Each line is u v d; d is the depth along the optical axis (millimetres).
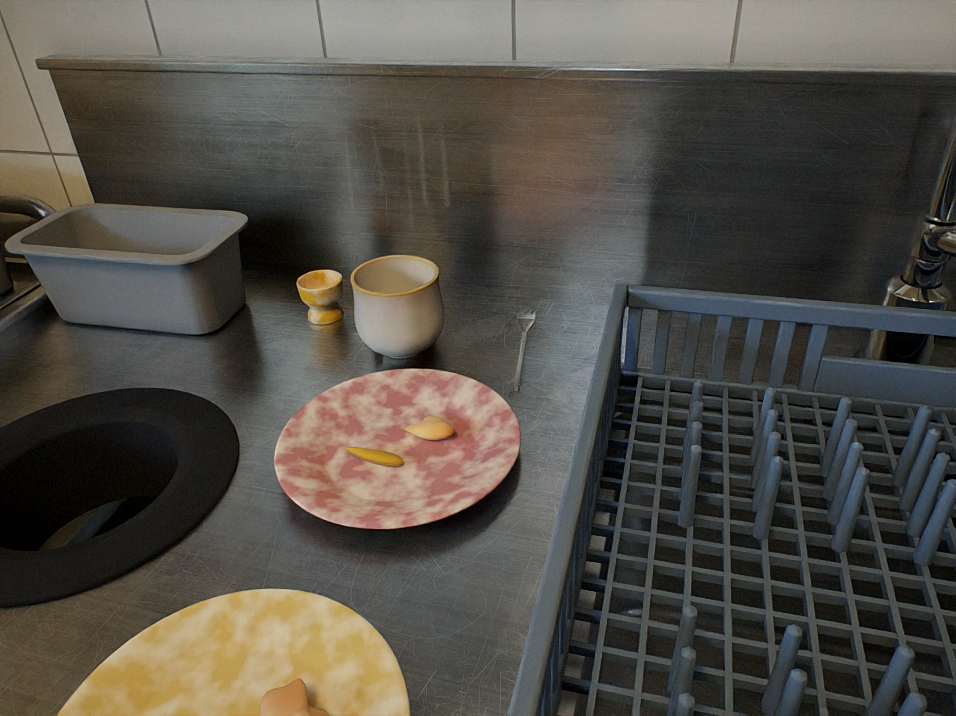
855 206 675
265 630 457
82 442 664
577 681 418
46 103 882
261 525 547
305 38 750
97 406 673
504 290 827
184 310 760
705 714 400
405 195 796
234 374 719
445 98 726
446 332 768
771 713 393
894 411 616
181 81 796
